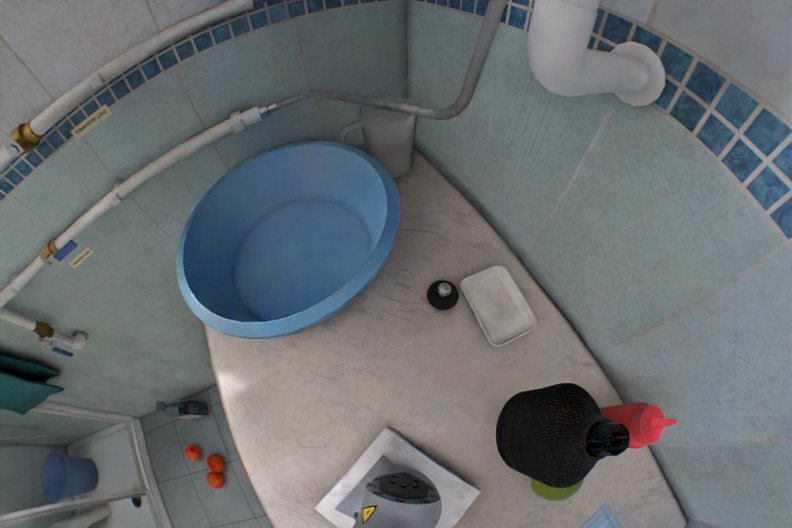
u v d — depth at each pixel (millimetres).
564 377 335
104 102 205
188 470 860
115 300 457
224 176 403
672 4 82
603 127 210
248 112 352
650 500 211
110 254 379
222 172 439
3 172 131
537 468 178
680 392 208
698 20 74
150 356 686
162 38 184
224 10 206
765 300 101
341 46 371
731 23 57
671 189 170
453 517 236
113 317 482
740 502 105
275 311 390
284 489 264
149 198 373
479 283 411
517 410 254
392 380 345
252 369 348
